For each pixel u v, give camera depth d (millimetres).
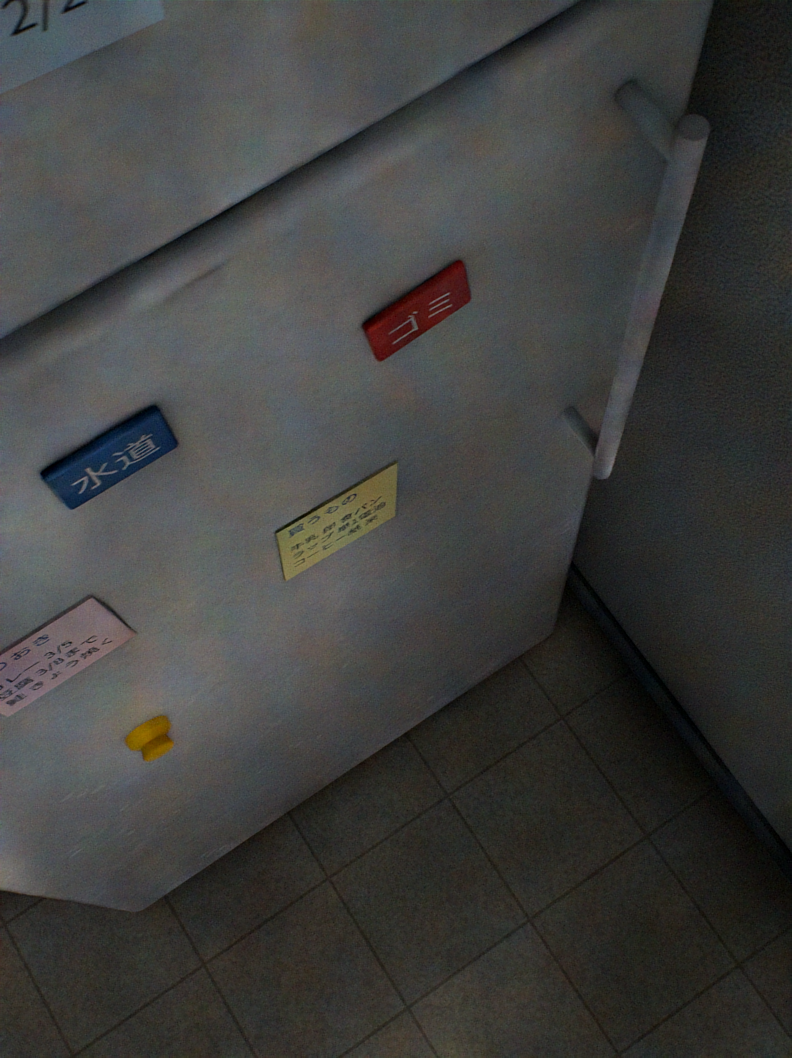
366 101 407
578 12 452
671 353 857
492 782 1390
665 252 538
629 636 1373
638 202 591
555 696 1418
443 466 733
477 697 1420
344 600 836
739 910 1340
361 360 557
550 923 1341
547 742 1402
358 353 549
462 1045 1307
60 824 878
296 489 634
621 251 627
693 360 833
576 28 452
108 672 691
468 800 1384
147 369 461
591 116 500
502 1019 1313
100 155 356
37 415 445
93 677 684
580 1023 1310
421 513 780
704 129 468
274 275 459
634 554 1188
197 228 428
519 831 1372
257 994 1328
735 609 1033
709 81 636
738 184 665
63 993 1335
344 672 993
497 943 1337
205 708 853
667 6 467
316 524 685
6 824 807
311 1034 1314
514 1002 1318
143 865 1139
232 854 1374
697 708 1300
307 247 456
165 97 353
